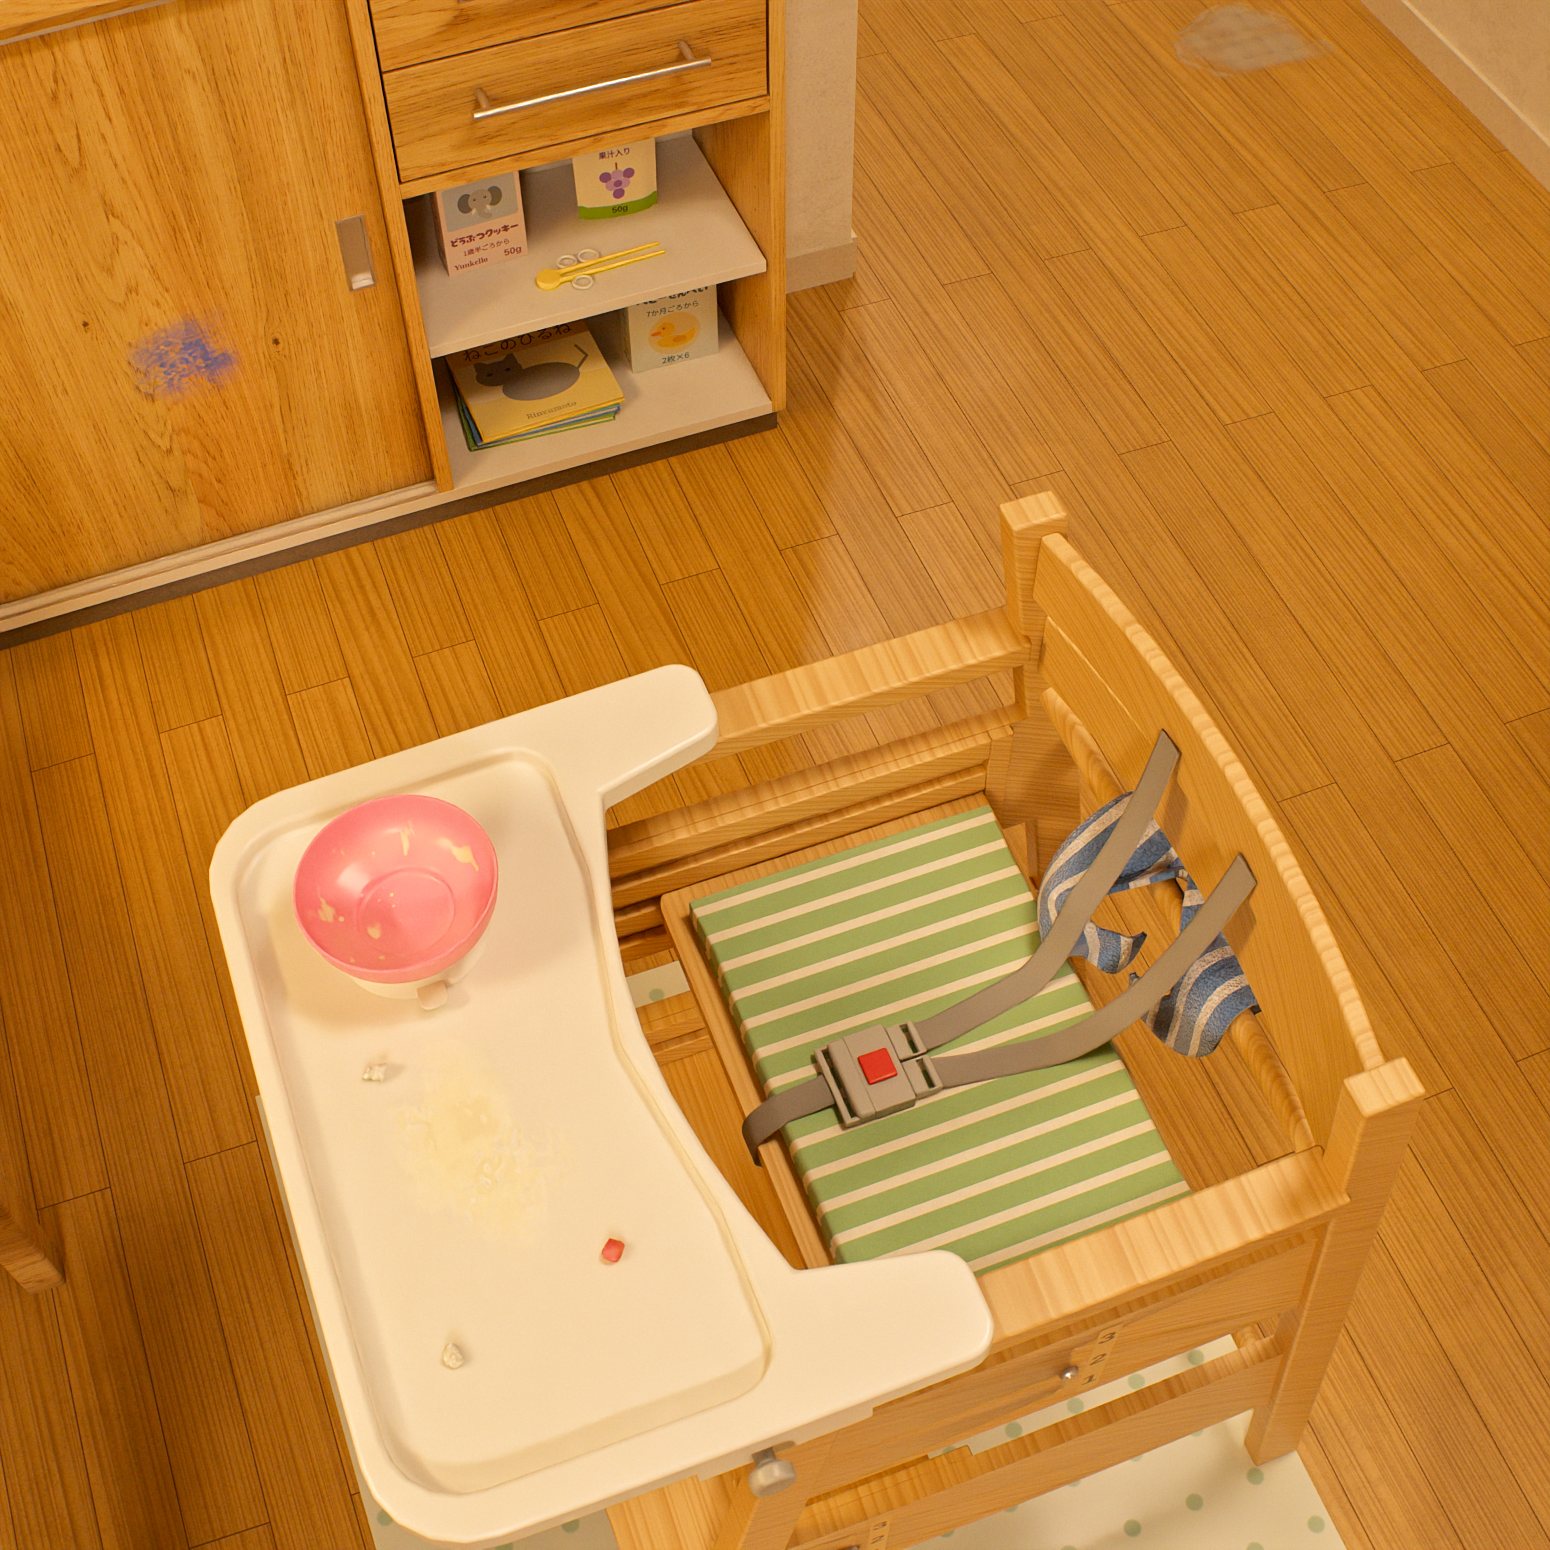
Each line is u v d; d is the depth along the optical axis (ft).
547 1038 3.818
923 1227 4.098
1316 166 9.087
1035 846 5.225
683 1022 5.210
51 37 5.602
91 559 7.272
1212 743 3.824
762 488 7.892
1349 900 6.701
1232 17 9.827
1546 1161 6.104
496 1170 3.660
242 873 4.060
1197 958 3.998
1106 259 8.693
